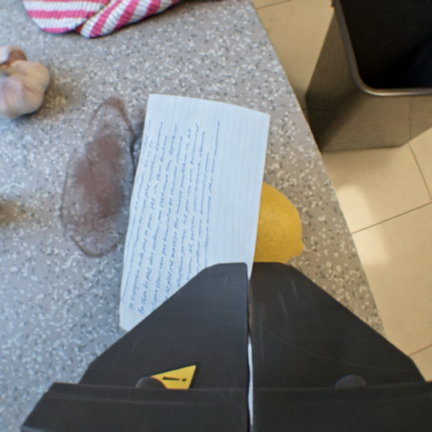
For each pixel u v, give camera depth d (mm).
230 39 273
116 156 259
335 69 848
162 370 71
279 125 261
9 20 283
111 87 269
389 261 1137
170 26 276
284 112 262
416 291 1120
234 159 134
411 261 1135
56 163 261
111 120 265
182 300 101
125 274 228
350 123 905
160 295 212
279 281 110
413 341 1095
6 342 241
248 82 267
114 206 255
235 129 133
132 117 264
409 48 981
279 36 1266
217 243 157
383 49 987
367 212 1163
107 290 246
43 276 248
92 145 262
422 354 1087
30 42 278
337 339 78
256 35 273
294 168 256
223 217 148
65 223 254
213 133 158
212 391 56
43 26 274
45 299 246
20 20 282
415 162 1185
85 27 270
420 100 765
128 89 268
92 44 275
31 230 253
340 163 1189
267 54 270
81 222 254
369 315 239
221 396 54
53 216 255
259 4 1290
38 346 241
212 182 159
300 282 108
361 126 935
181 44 273
